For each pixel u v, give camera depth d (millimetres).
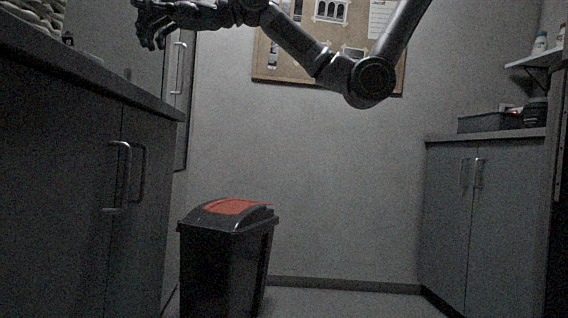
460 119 1764
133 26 1108
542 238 581
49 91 400
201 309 1199
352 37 1785
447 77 1846
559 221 546
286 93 1769
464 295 1447
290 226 1784
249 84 1750
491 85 1869
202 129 1733
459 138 1529
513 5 1870
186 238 1207
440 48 1839
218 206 1314
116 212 573
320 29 1768
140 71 1112
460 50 1849
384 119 1819
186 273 1216
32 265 400
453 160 1593
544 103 1309
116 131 600
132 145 664
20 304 386
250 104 1753
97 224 559
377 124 1816
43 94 390
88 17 1095
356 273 1821
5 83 332
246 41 1745
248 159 1757
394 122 1824
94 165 528
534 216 1140
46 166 407
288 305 1573
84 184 502
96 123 523
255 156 1760
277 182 1773
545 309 562
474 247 1407
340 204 1806
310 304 1605
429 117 1841
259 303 1434
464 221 1480
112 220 624
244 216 1205
